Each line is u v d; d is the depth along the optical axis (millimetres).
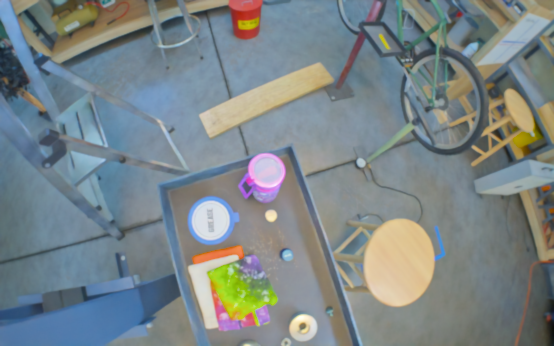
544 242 1144
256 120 1512
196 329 463
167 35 1777
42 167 460
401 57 1106
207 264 534
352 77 1680
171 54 1696
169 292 734
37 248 1140
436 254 1257
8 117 300
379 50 941
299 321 495
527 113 952
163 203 556
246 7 1479
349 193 1376
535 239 1238
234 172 644
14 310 402
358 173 1421
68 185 587
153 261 1195
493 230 1312
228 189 628
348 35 1853
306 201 616
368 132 1522
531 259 1222
